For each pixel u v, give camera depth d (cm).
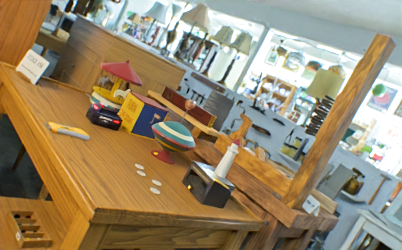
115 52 178.4
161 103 187.2
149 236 88.8
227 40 493.0
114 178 90.0
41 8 149.6
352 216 323.6
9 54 149.5
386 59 112.8
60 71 209.3
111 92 158.7
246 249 124.2
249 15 912.0
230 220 100.9
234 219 102.0
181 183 112.1
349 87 112.7
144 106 136.6
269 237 120.0
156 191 95.0
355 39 703.2
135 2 1171.8
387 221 274.0
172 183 108.0
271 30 860.7
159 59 195.9
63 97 140.1
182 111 167.9
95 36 189.0
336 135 113.9
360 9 610.6
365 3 576.4
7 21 144.0
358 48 694.5
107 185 84.1
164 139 120.3
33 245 136.7
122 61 182.8
